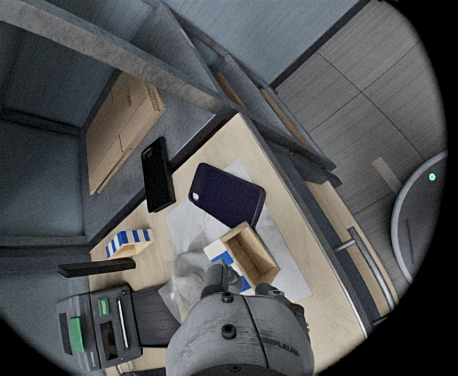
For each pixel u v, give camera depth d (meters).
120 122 0.683
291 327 0.088
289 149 0.675
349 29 1.062
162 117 0.568
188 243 0.420
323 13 0.992
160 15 0.695
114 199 0.674
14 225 0.670
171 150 0.514
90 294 0.458
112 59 0.278
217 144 0.416
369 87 0.962
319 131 1.104
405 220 0.616
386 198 0.844
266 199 0.326
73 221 0.819
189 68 0.524
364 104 0.969
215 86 0.454
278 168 0.335
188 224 0.429
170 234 0.461
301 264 0.273
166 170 0.489
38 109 0.927
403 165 0.817
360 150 0.952
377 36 0.955
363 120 0.963
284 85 1.294
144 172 0.548
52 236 0.700
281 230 0.301
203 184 0.399
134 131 0.605
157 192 0.494
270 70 1.200
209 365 0.072
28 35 0.685
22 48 0.710
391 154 0.858
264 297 0.105
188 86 0.355
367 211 0.888
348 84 1.034
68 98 0.940
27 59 0.747
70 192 0.884
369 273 0.647
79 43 0.248
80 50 0.255
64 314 0.463
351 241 0.311
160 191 0.486
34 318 0.545
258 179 0.342
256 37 1.002
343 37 1.081
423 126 0.777
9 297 0.534
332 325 0.228
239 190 0.342
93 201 0.791
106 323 0.440
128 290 0.510
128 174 0.639
